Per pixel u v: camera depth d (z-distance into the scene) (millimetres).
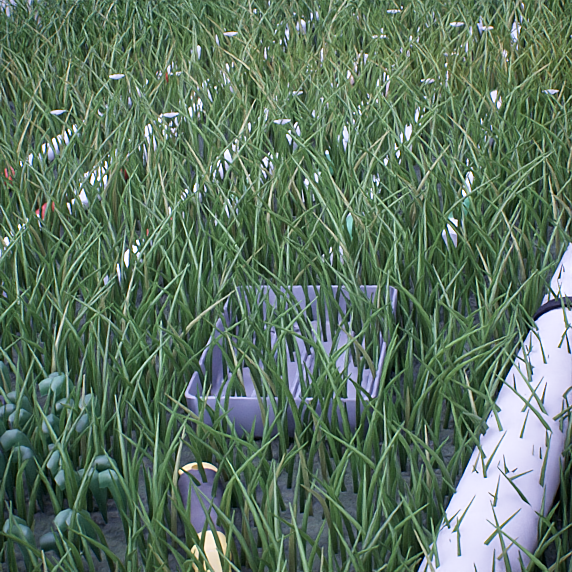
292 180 1486
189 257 1365
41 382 1145
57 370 1156
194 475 1051
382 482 965
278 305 1295
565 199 1454
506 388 1078
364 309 1226
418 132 1566
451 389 1108
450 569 865
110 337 1332
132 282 1339
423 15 2044
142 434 1013
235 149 1604
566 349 1115
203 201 1606
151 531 913
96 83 1969
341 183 1545
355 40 2038
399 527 926
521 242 1317
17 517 983
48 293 1292
